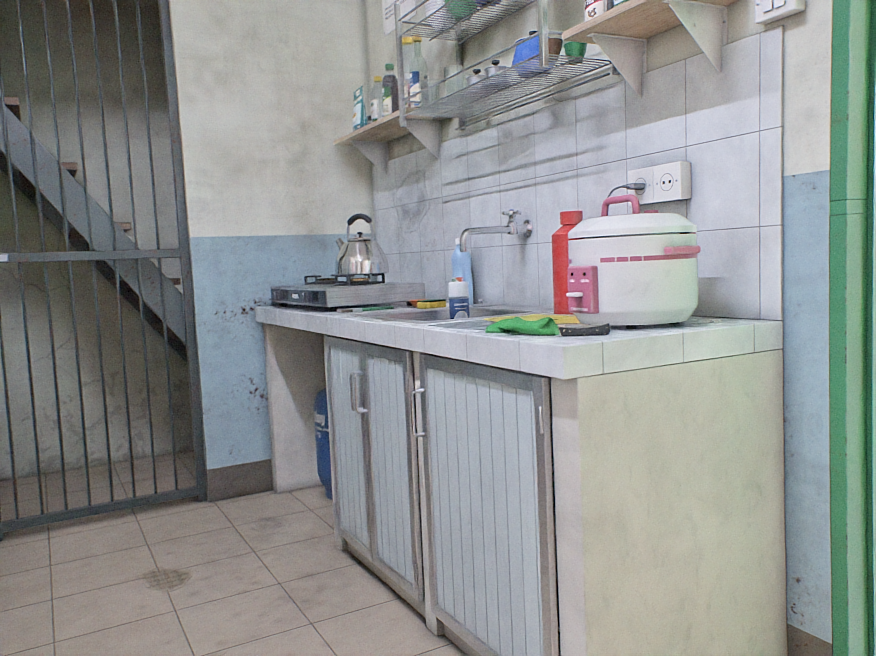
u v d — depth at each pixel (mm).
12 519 2809
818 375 1513
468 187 2629
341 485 2418
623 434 1375
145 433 3902
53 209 3601
